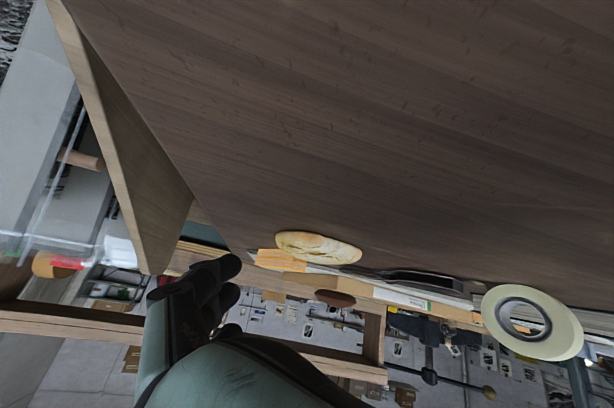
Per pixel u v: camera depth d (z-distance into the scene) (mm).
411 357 5985
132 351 4528
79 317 730
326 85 55
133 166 328
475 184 80
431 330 1186
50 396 4381
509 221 101
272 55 51
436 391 5896
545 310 194
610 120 51
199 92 66
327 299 533
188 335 60
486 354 5465
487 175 75
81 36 214
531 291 203
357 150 76
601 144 57
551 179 71
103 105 252
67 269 817
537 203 84
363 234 167
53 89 283
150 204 402
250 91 61
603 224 89
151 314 72
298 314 5647
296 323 5581
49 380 4431
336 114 63
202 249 844
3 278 754
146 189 376
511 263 158
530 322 269
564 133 55
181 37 52
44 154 277
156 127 88
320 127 69
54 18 206
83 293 4684
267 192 128
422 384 5865
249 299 5493
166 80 65
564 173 68
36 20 285
